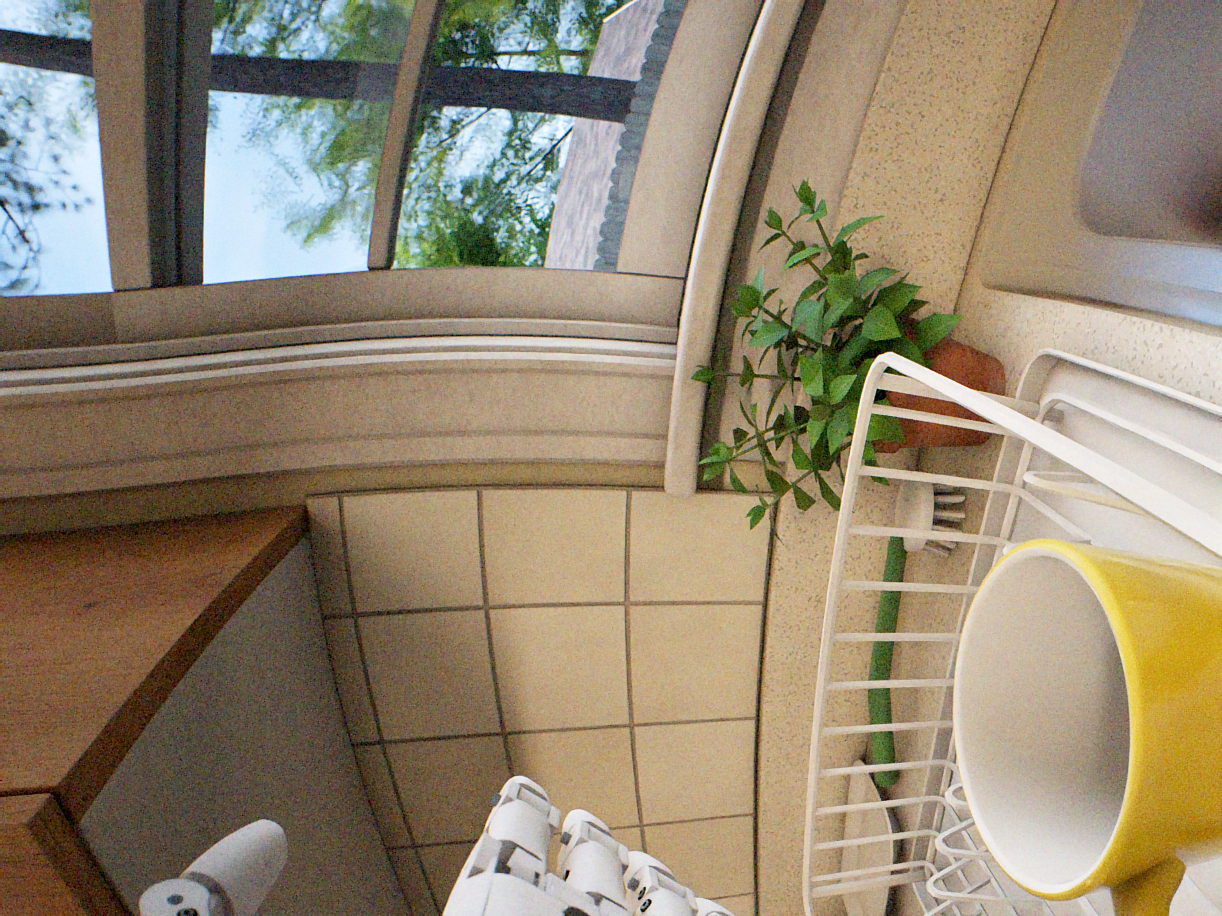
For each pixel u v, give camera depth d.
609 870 0.127
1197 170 0.344
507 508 0.346
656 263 0.372
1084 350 0.323
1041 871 0.169
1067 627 0.197
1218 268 0.245
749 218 0.334
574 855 0.127
